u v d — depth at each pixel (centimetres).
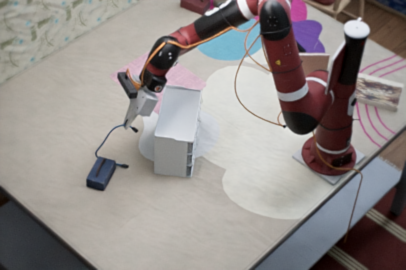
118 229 303.4
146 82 294.9
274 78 285.6
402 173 401.2
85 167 322.5
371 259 402.0
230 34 379.1
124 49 369.2
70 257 367.4
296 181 322.3
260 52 371.7
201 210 310.9
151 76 292.9
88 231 302.3
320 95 297.6
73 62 362.1
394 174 407.9
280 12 272.3
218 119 342.8
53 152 327.0
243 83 357.8
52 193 313.3
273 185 320.5
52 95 348.0
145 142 332.6
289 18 274.9
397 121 346.4
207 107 347.2
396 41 512.5
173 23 382.6
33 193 312.9
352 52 288.6
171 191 316.4
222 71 362.3
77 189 315.1
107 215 307.5
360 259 401.8
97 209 309.1
